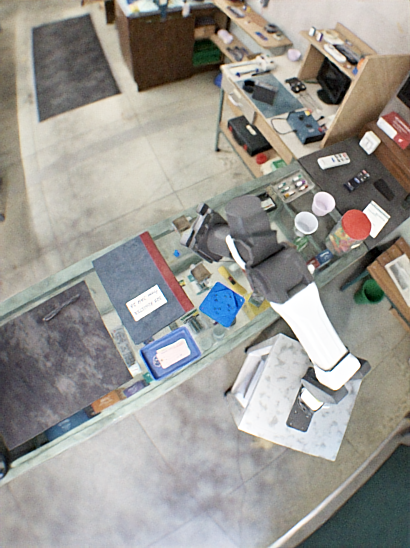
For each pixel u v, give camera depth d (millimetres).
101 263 757
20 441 429
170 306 772
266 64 1684
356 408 1587
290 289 424
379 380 1726
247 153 1958
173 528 920
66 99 2032
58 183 1676
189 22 2097
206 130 2345
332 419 761
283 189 1126
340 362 425
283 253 431
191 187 2031
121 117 2135
